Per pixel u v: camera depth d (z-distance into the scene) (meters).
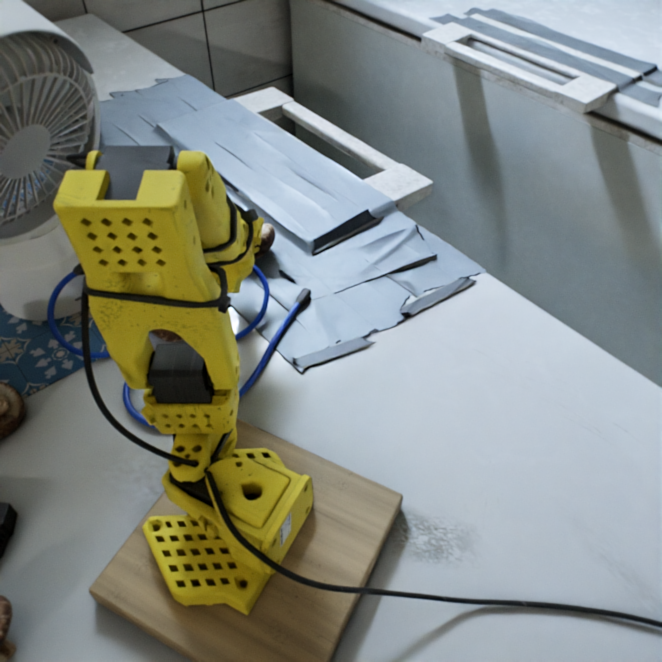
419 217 1.363
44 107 0.453
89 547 0.409
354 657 0.364
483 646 0.369
